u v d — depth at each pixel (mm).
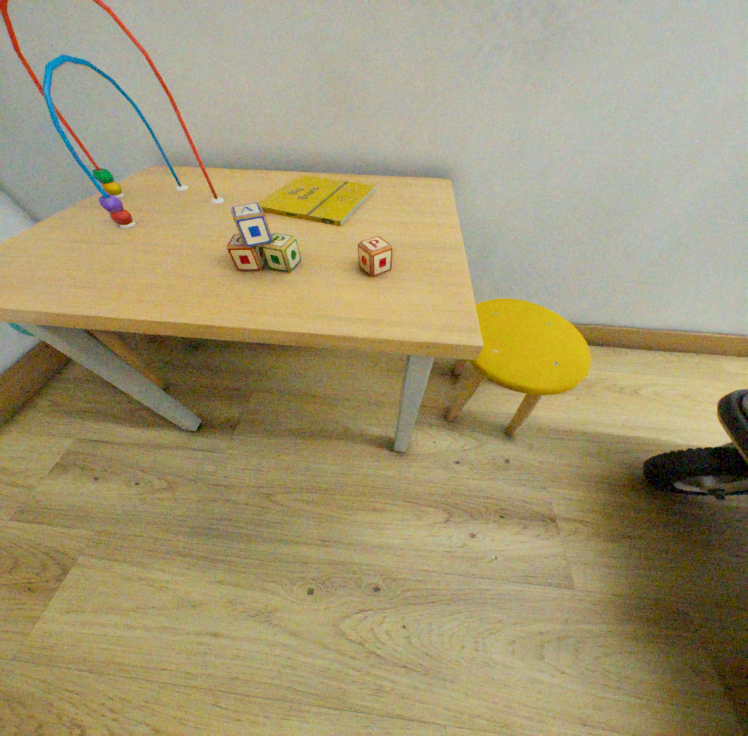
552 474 648
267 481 630
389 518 586
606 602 504
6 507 591
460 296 307
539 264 702
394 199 478
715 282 695
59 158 606
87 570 524
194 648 461
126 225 399
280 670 446
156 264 341
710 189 535
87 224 406
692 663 456
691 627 484
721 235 602
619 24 387
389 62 439
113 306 290
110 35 444
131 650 458
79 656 453
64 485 620
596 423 733
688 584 522
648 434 715
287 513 590
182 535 562
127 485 621
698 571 534
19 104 532
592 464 664
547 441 700
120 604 494
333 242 381
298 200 451
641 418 744
